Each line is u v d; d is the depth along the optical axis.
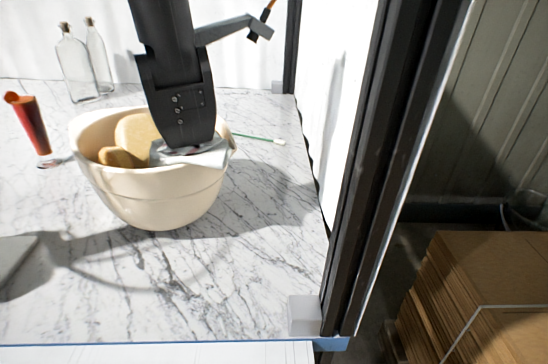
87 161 0.413
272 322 0.410
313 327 0.386
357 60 0.412
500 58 1.223
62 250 0.485
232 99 1.049
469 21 1.138
